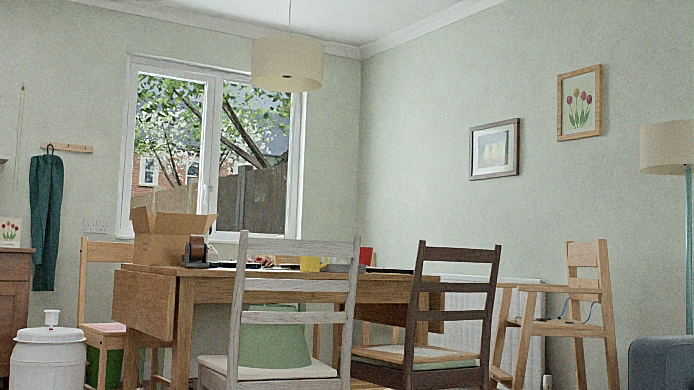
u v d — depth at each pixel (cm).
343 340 227.2
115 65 451.1
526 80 392.4
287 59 300.6
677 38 314.2
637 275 322.2
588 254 308.6
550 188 371.2
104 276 440.1
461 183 433.2
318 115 524.4
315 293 277.5
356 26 489.5
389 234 495.5
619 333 328.0
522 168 389.8
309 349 509.3
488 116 416.9
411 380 242.5
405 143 487.4
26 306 376.9
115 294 307.1
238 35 495.0
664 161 273.5
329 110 529.5
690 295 278.5
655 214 316.8
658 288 312.6
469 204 425.3
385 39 508.8
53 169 421.4
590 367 340.5
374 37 512.2
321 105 526.2
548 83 378.2
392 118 503.6
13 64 420.7
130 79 463.4
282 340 230.3
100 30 447.6
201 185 484.5
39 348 297.2
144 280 269.7
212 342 472.9
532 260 378.1
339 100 534.4
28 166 421.6
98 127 443.5
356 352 265.2
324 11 462.1
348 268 284.8
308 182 516.8
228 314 479.7
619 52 340.3
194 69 485.6
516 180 393.0
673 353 212.9
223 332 477.2
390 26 486.8
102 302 438.5
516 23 402.7
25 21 425.5
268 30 500.1
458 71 444.1
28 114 423.3
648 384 214.7
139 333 306.4
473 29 434.8
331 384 225.0
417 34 482.0
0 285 371.2
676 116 311.6
